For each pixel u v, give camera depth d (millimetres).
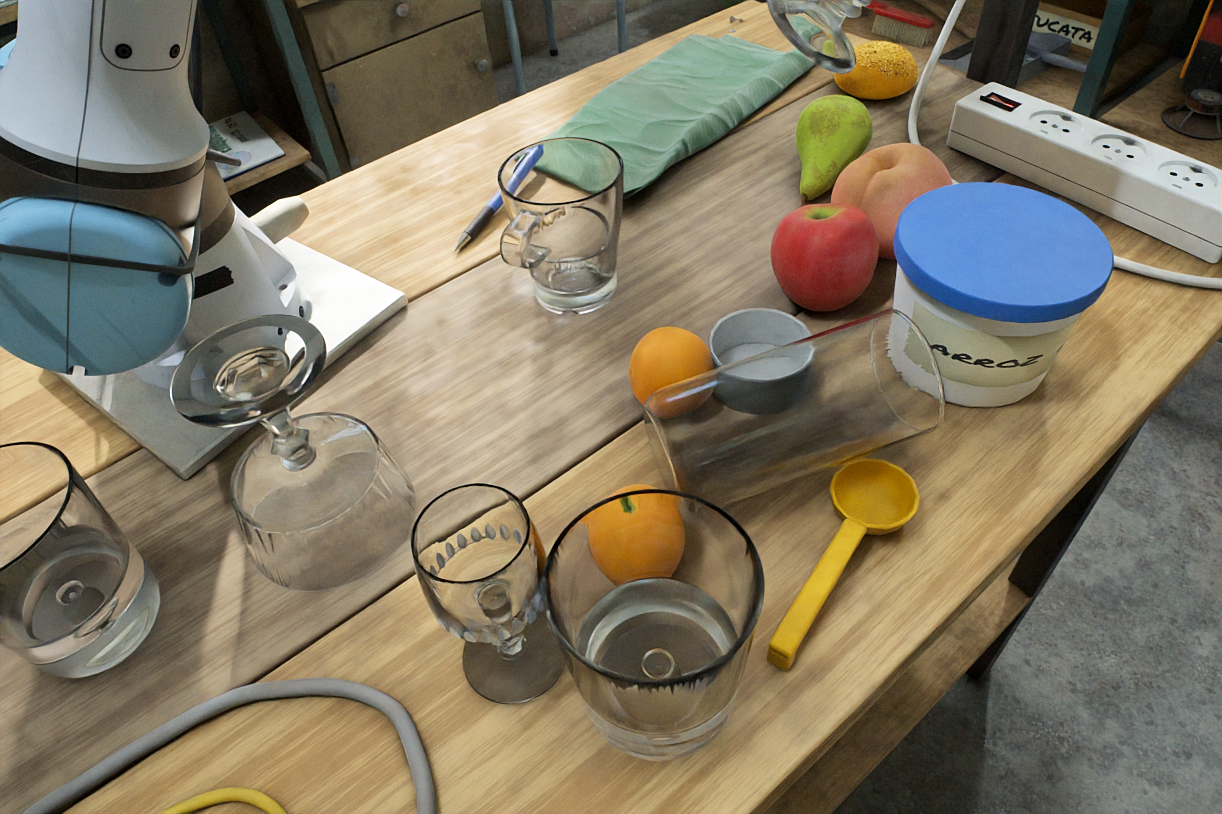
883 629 385
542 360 528
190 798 348
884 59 710
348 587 423
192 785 357
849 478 435
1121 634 1150
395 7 1790
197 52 388
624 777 348
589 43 2639
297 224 571
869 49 722
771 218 615
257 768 361
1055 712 1084
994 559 405
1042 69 1856
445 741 364
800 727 357
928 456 452
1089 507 816
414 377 526
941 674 890
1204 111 1615
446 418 500
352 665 393
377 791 351
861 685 367
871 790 1038
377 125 1946
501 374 522
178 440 490
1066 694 1099
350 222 656
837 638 384
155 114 323
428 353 541
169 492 476
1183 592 1185
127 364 367
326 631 409
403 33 1858
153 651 405
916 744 1072
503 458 475
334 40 1764
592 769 351
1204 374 1475
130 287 342
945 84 741
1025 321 407
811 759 359
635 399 499
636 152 690
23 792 358
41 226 311
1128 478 1333
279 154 1900
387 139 1984
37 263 320
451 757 359
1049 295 405
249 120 2031
